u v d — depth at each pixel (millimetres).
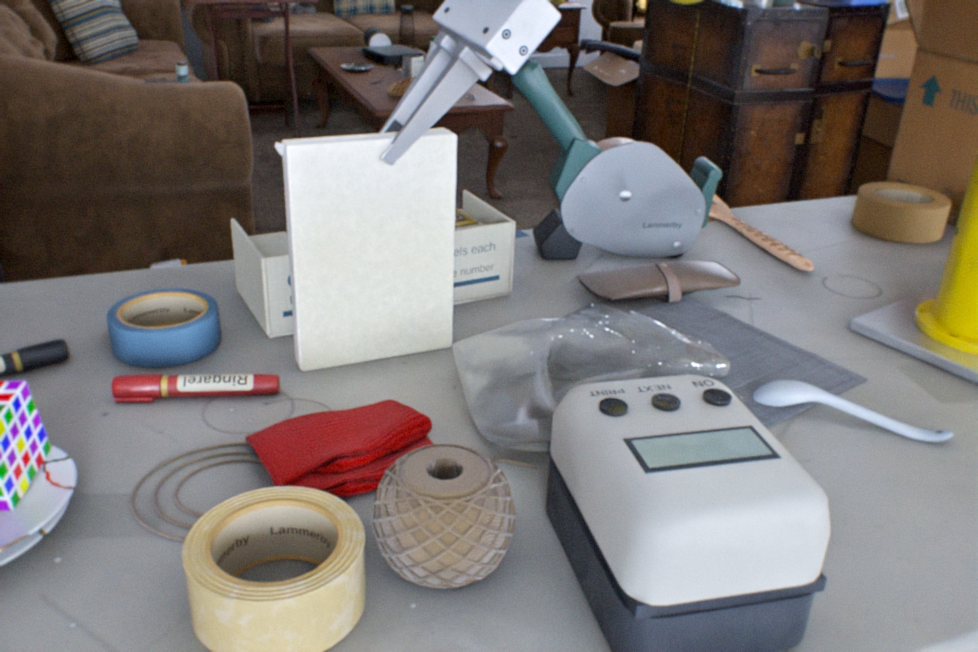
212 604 510
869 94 2940
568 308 976
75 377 808
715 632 519
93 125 2289
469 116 3463
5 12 2701
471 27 745
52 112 2242
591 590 562
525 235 1171
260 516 583
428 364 853
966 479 715
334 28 4641
